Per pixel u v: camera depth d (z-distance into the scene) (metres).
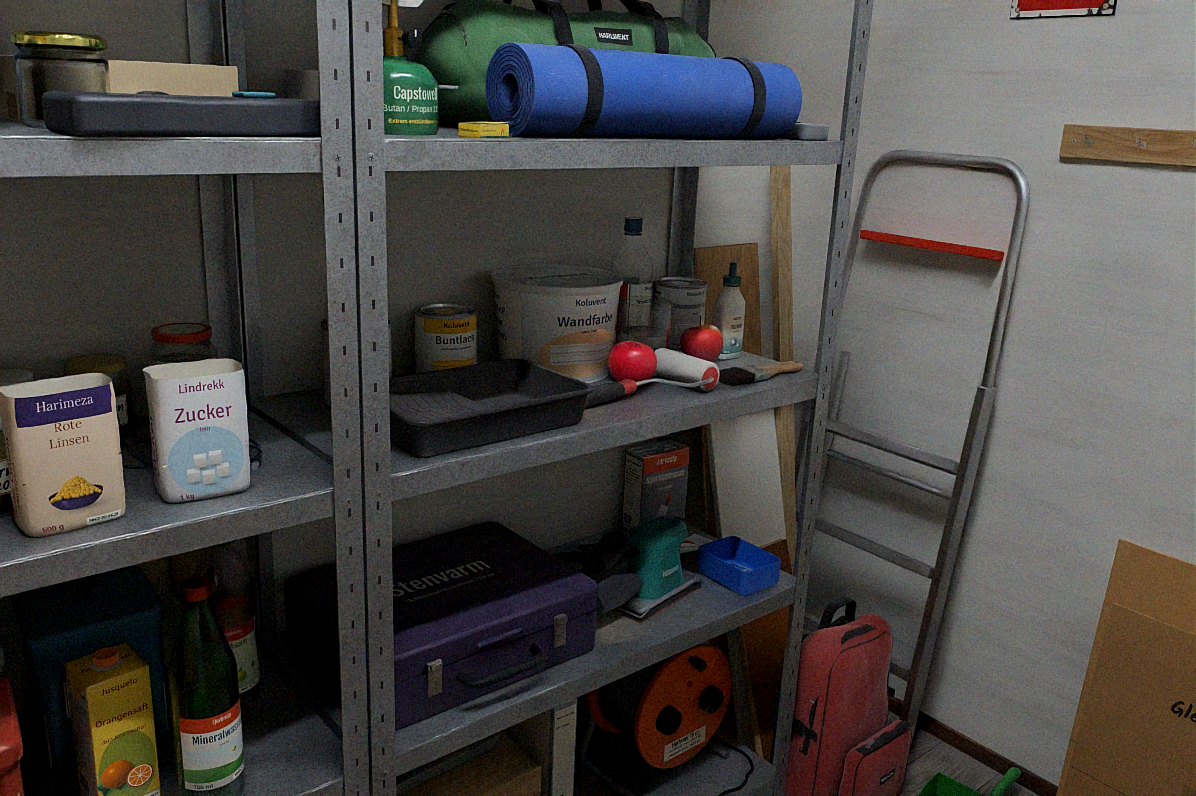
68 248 1.296
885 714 2.093
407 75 1.197
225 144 1.006
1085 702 2.001
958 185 2.086
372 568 1.239
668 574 1.752
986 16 1.986
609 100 1.309
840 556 2.475
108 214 1.317
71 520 1.036
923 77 2.110
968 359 2.128
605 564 1.906
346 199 1.098
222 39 1.316
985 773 2.207
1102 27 1.824
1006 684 2.176
